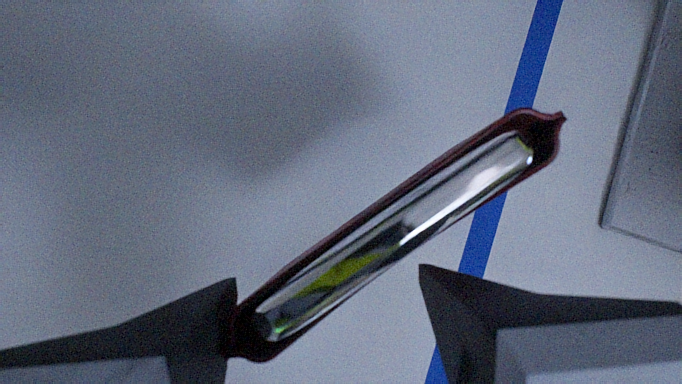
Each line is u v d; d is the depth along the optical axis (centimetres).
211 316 10.6
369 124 28.3
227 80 28.7
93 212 27.8
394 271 27.3
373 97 28.5
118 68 28.8
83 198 27.9
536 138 11.3
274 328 11.0
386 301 27.1
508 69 28.6
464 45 28.8
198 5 29.2
